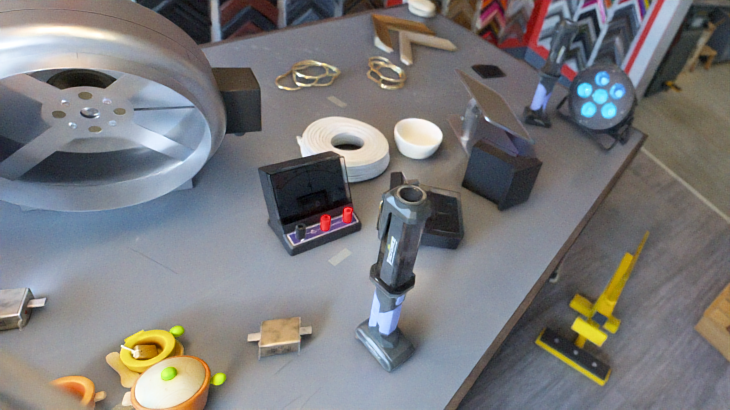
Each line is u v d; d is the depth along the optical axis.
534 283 1.003
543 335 1.852
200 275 0.749
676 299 2.380
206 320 0.705
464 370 0.804
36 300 0.628
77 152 0.764
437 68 1.491
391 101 1.273
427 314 0.853
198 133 0.823
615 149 1.552
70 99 0.642
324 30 1.400
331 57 1.314
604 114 1.486
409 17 1.671
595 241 2.457
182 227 0.795
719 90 5.026
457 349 0.826
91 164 0.766
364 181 1.027
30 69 0.543
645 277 2.410
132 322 0.667
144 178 0.779
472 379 0.797
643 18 2.995
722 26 5.281
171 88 0.642
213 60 1.122
